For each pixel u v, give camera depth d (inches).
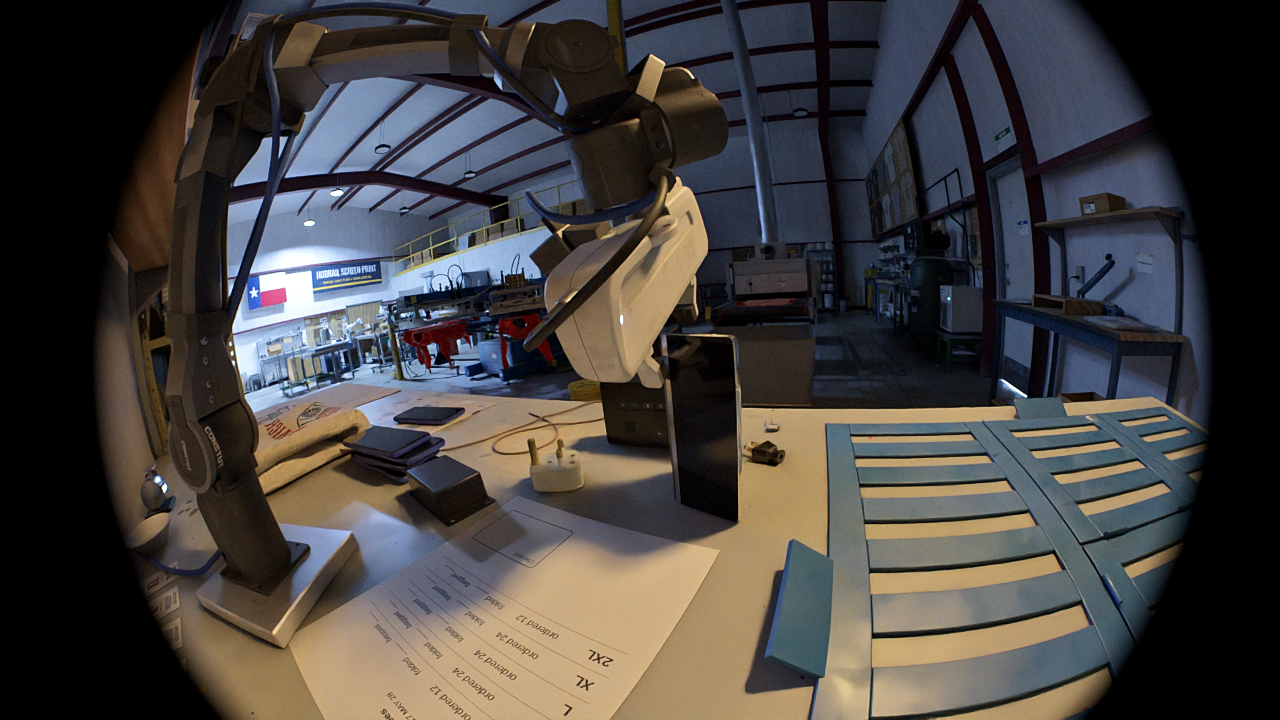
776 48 203.10
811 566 8.24
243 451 6.85
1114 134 20.31
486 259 392.08
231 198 157.65
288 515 11.10
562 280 8.48
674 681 5.98
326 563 8.02
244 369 264.37
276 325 308.59
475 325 185.37
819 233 369.43
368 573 8.79
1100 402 11.57
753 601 8.05
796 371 101.64
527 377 202.03
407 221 496.25
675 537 11.15
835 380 140.16
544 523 12.32
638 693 5.72
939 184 149.93
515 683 5.83
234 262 239.47
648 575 9.50
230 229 224.92
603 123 9.91
